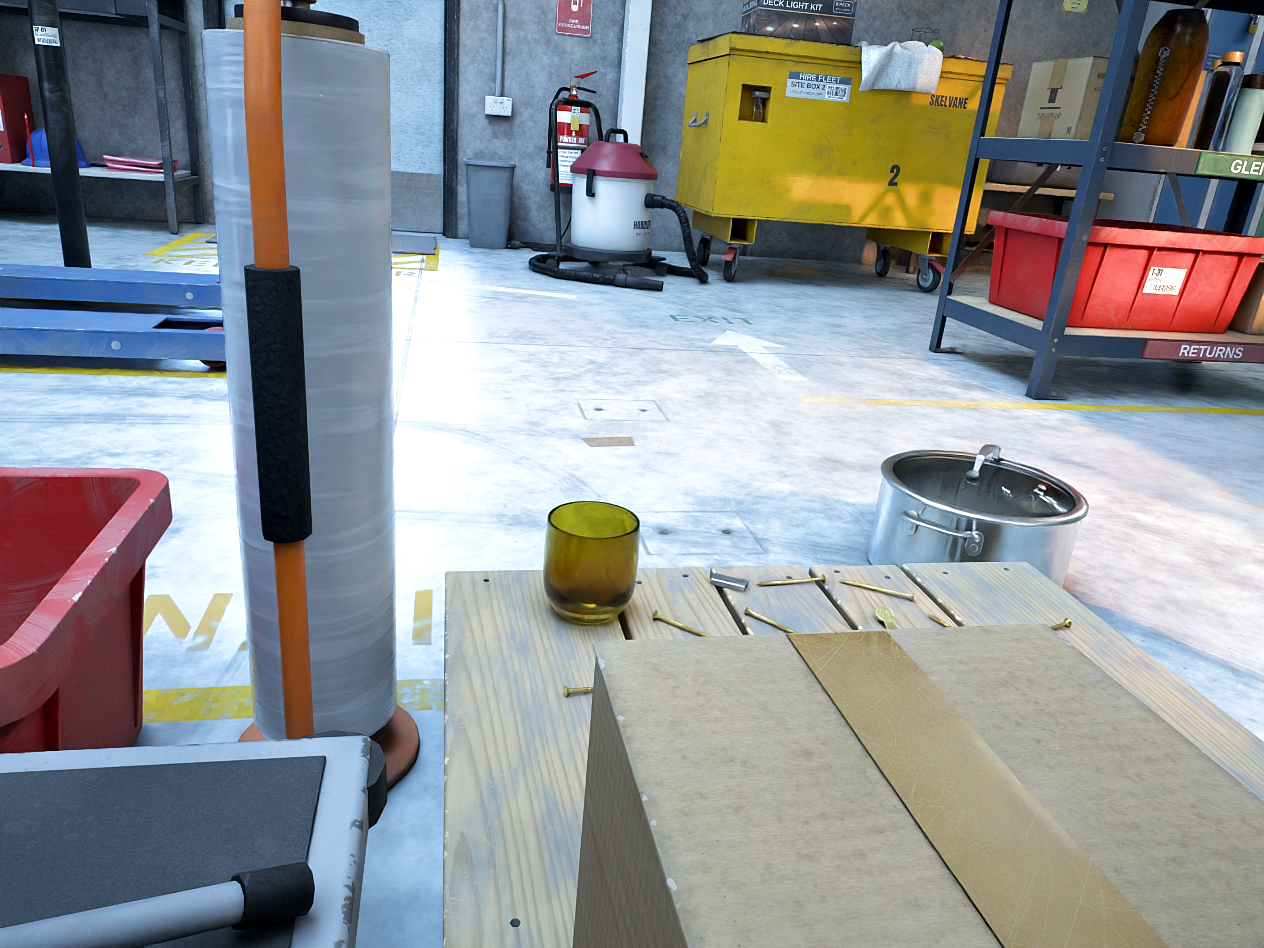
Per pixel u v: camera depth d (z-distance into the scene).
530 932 0.450
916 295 3.596
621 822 0.327
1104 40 4.358
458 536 1.154
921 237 3.630
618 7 3.902
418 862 0.642
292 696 0.572
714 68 3.340
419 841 0.661
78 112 3.667
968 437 1.766
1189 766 0.329
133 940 0.313
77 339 1.667
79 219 2.321
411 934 0.585
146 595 0.955
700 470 1.462
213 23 3.638
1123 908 0.261
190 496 1.203
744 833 0.278
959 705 0.354
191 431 1.439
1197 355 2.143
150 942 0.318
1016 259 2.291
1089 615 0.826
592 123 4.056
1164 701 0.699
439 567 1.070
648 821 0.281
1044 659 0.393
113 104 3.680
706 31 4.004
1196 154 1.955
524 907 0.464
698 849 0.271
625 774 0.319
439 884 0.625
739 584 0.816
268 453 0.505
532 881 0.481
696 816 0.284
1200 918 0.261
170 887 0.372
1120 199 4.439
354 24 0.555
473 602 0.756
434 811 0.691
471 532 1.169
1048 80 2.129
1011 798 0.302
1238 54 2.097
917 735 0.331
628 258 3.321
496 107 3.920
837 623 0.774
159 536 0.679
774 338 2.538
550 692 0.644
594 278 3.188
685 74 4.054
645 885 0.290
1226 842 0.292
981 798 0.301
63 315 1.750
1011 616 0.812
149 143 3.756
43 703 0.487
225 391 1.654
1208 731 0.665
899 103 3.340
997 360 2.502
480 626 0.721
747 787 0.298
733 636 0.390
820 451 1.606
